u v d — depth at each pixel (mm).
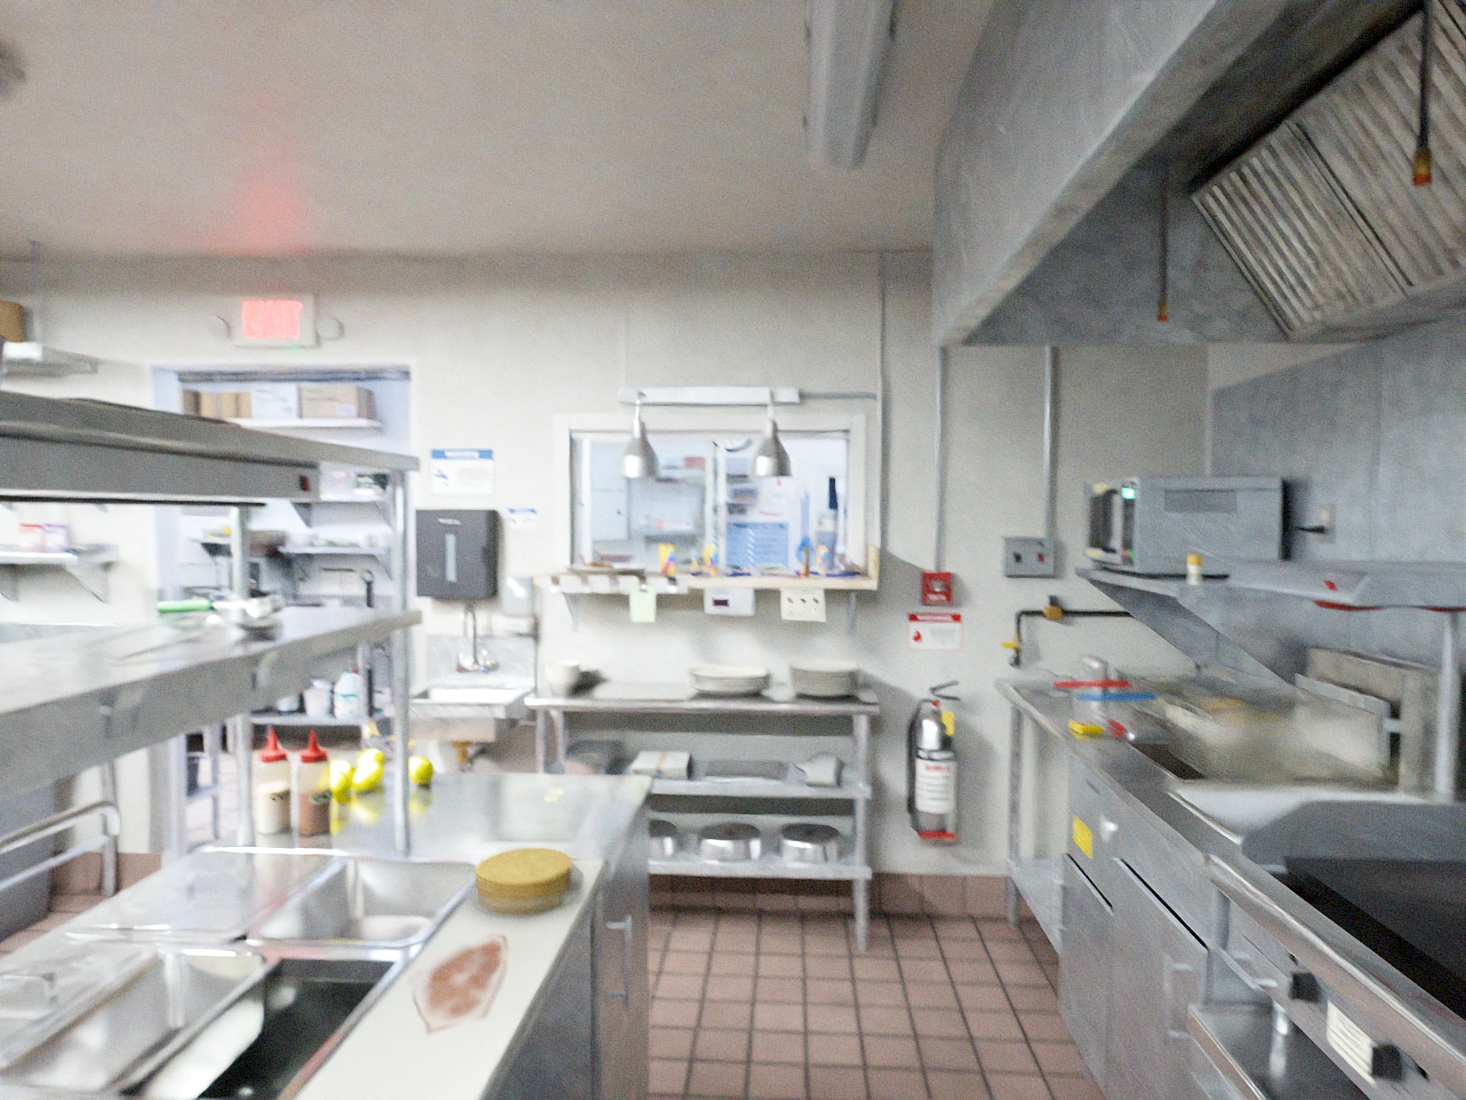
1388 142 1783
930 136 2395
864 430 3465
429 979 1220
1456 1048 1025
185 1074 1097
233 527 1684
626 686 3433
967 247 2024
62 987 1176
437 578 3473
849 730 3528
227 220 3102
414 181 2732
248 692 1156
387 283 3558
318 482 1526
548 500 3558
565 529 3550
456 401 3563
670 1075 2503
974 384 3442
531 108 2239
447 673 3593
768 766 3380
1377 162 1834
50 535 3527
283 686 1235
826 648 3519
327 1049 1060
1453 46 1544
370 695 5705
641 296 3502
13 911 3310
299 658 1275
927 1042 2665
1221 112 1963
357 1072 1017
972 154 1974
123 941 1326
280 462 1379
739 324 3485
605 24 1856
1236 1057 1485
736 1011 2827
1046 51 1397
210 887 1493
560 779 2148
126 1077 1162
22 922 3353
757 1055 2597
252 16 1833
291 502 5993
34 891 3398
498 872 1448
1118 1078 2068
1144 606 3321
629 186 2766
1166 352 3396
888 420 3467
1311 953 1302
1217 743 2283
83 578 3549
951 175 2237
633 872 1969
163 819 3714
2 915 3264
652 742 3576
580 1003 1648
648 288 3499
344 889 1604
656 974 3053
